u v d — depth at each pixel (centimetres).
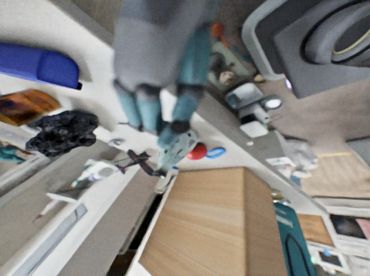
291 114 107.4
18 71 16.9
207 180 39.8
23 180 113.2
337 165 147.6
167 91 20.7
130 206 41.2
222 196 32.1
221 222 27.4
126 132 36.3
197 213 32.8
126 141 41.7
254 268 20.8
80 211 57.1
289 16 48.7
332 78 37.5
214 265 22.5
